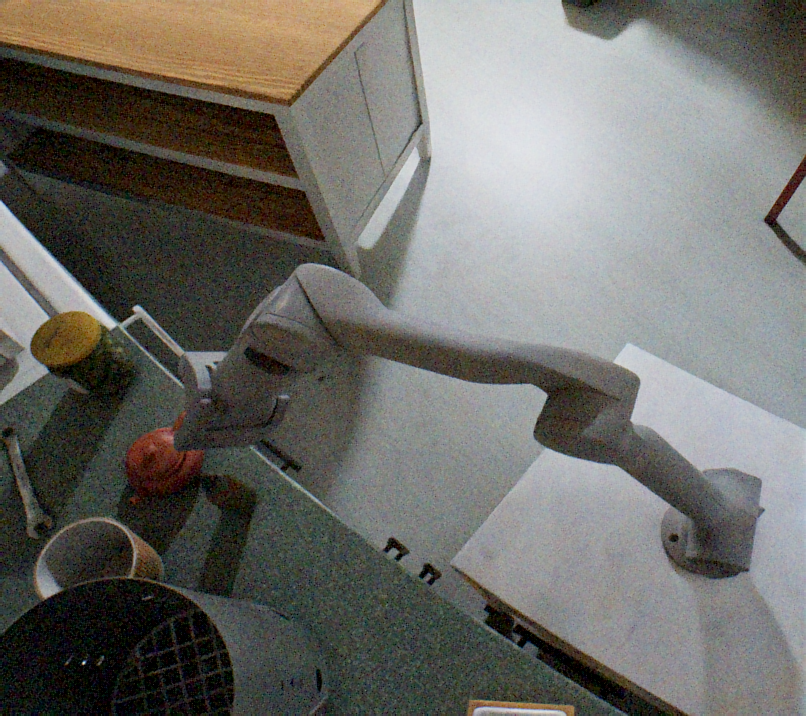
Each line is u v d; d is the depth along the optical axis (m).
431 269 1.898
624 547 0.660
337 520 0.654
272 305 0.467
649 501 0.708
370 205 1.834
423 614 0.574
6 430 0.690
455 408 1.529
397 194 2.148
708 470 0.653
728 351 1.698
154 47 1.427
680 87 2.716
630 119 2.531
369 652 0.537
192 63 1.385
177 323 1.668
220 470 0.690
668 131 2.480
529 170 2.276
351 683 0.510
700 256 1.981
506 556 0.647
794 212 2.146
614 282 1.889
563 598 0.609
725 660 0.555
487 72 2.749
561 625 0.585
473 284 1.860
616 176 2.268
